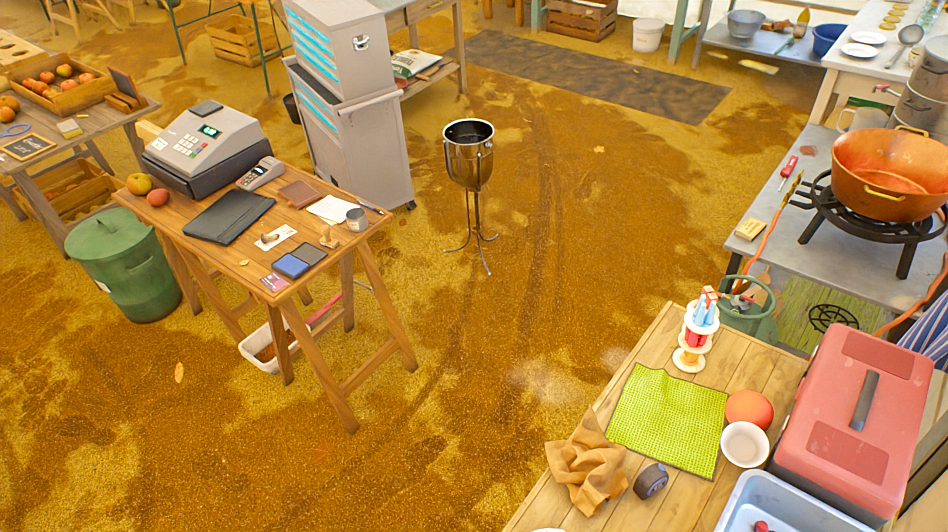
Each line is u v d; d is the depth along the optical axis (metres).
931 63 2.007
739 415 1.272
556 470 1.244
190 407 2.388
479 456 2.159
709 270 2.810
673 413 1.382
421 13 3.616
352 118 2.743
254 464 2.184
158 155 2.171
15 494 2.148
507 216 3.202
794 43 4.071
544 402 2.315
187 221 2.054
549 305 2.698
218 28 4.976
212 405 2.389
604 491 1.251
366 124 2.803
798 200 2.243
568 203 3.259
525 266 2.900
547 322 2.622
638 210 3.180
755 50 4.024
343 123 2.729
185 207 2.117
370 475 2.127
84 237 2.470
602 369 2.417
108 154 3.926
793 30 4.233
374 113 2.795
